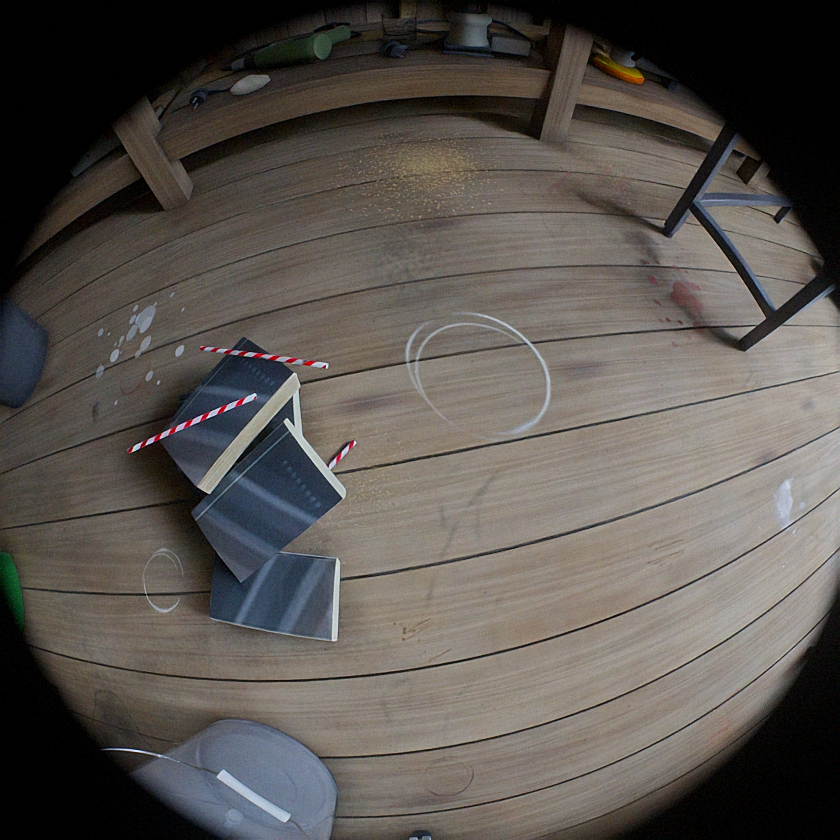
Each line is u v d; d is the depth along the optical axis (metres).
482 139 0.723
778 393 0.575
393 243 0.638
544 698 0.467
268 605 0.462
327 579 0.477
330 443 0.557
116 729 0.425
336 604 0.488
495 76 0.543
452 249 0.634
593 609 0.497
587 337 0.604
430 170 0.689
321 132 0.740
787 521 0.513
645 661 0.473
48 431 0.567
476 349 0.590
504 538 0.524
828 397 0.576
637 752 0.431
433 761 0.444
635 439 0.554
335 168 0.697
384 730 0.458
